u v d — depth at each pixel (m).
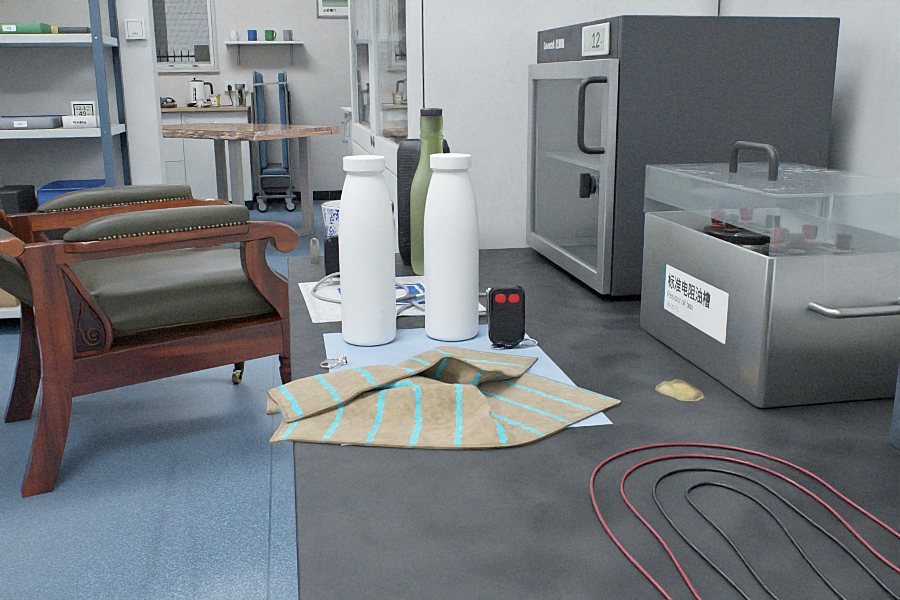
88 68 3.967
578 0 1.350
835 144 1.120
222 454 2.559
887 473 0.588
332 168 7.974
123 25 3.951
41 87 3.949
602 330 0.931
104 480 2.394
